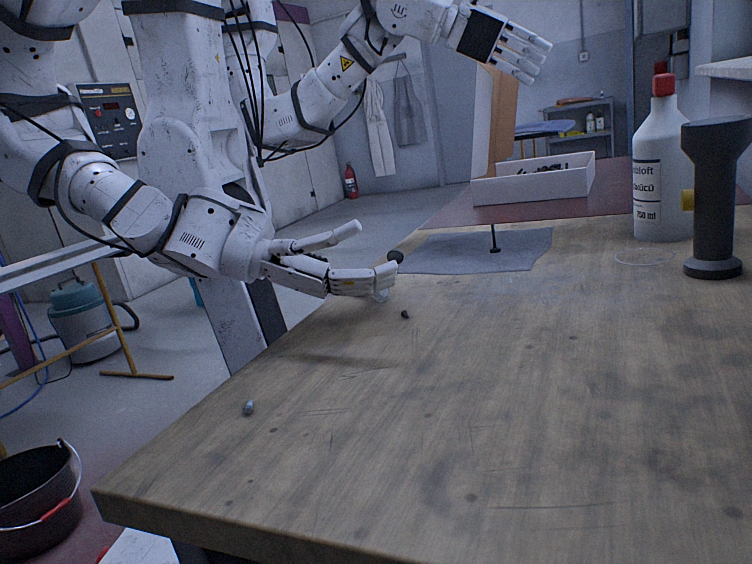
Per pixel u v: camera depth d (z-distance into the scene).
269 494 0.376
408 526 0.324
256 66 1.032
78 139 0.757
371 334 0.617
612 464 0.343
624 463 0.342
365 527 0.329
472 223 1.055
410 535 0.317
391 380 0.503
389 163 7.229
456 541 0.306
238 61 1.017
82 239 4.246
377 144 7.187
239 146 0.959
